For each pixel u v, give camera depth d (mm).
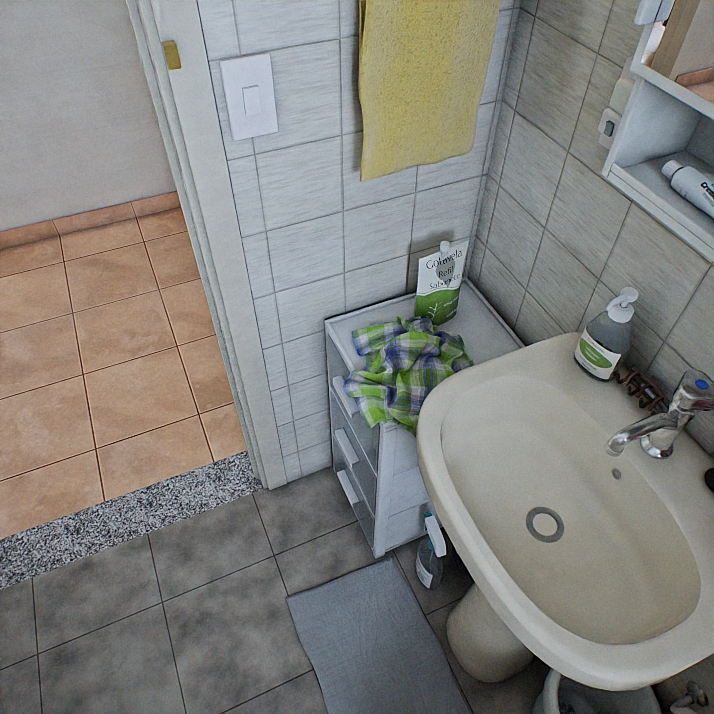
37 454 1761
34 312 2157
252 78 823
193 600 1477
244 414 1401
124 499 1663
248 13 767
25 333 2087
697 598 719
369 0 749
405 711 1317
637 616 803
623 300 819
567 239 990
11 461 1745
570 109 890
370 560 1547
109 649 1402
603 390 918
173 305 2184
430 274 1132
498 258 1209
